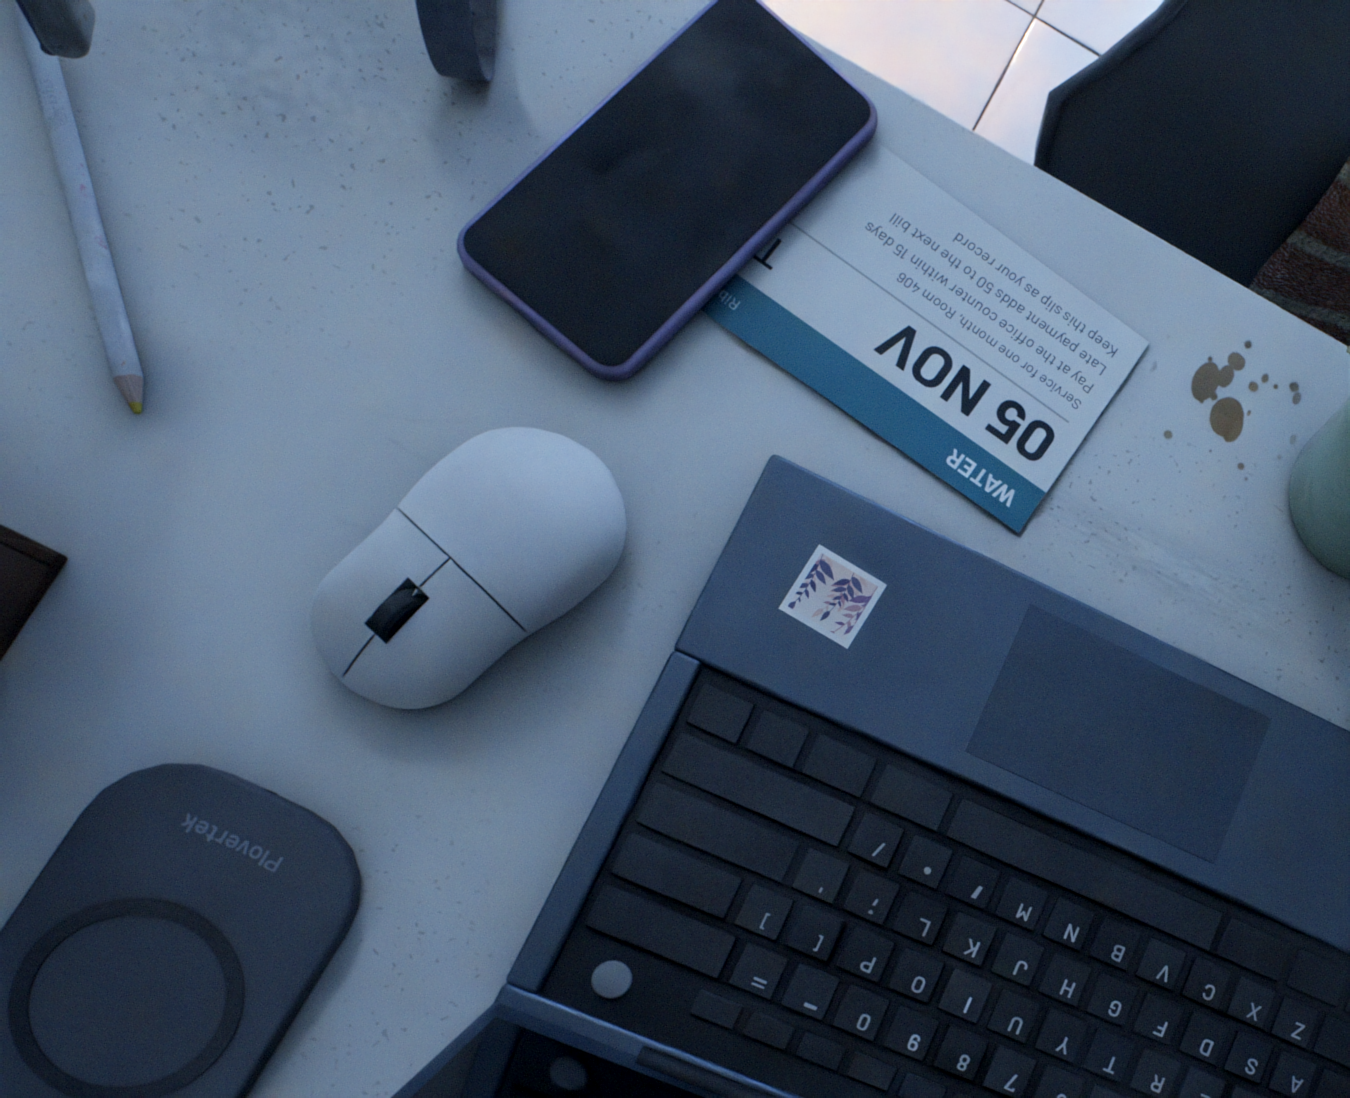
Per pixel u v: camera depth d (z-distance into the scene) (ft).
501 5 1.572
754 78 1.595
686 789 1.475
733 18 1.596
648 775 1.466
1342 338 2.327
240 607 1.428
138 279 1.441
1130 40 1.901
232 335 1.457
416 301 1.509
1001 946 1.537
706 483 1.566
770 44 1.604
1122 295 1.727
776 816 1.491
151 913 1.343
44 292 1.417
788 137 1.597
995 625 1.576
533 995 1.406
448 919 1.443
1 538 1.282
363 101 1.520
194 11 1.486
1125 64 1.962
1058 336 1.690
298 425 1.463
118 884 1.341
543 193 1.518
